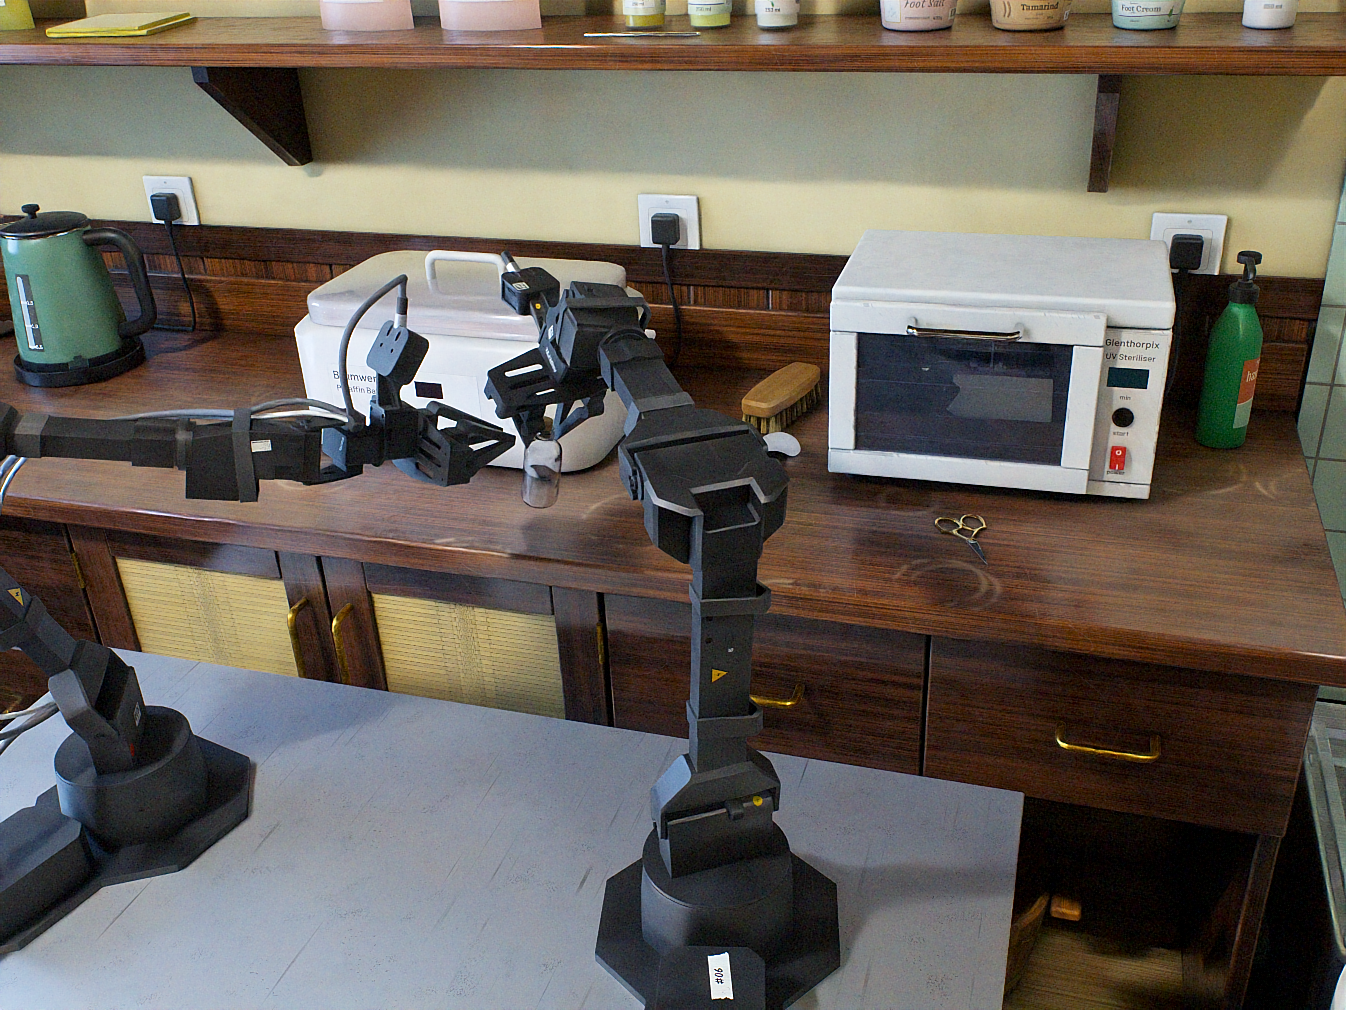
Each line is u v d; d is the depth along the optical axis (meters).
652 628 1.396
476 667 1.508
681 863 1.041
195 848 1.207
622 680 1.442
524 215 1.811
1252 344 1.459
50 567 1.636
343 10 1.593
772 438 1.549
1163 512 1.393
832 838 1.197
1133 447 1.369
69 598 1.653
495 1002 1.044
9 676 1.762
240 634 1.600
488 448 1.247
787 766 1.291
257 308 2.002
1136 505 1.409
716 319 1.780
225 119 1.882
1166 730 1.266
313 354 1.555
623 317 1.086
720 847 1.046
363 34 1.569
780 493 0.880
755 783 1.019
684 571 1.323
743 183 1.696
